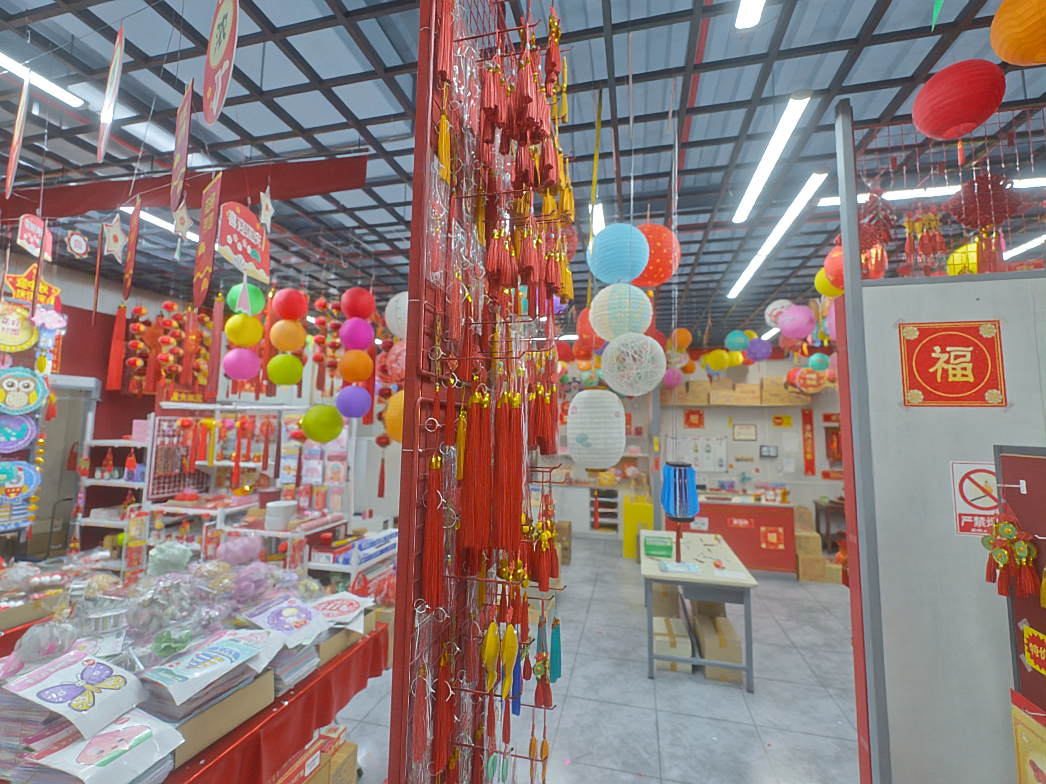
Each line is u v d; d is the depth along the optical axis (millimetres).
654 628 3669
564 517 7631
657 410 6491
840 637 4039
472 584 1105
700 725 2813
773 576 5593
